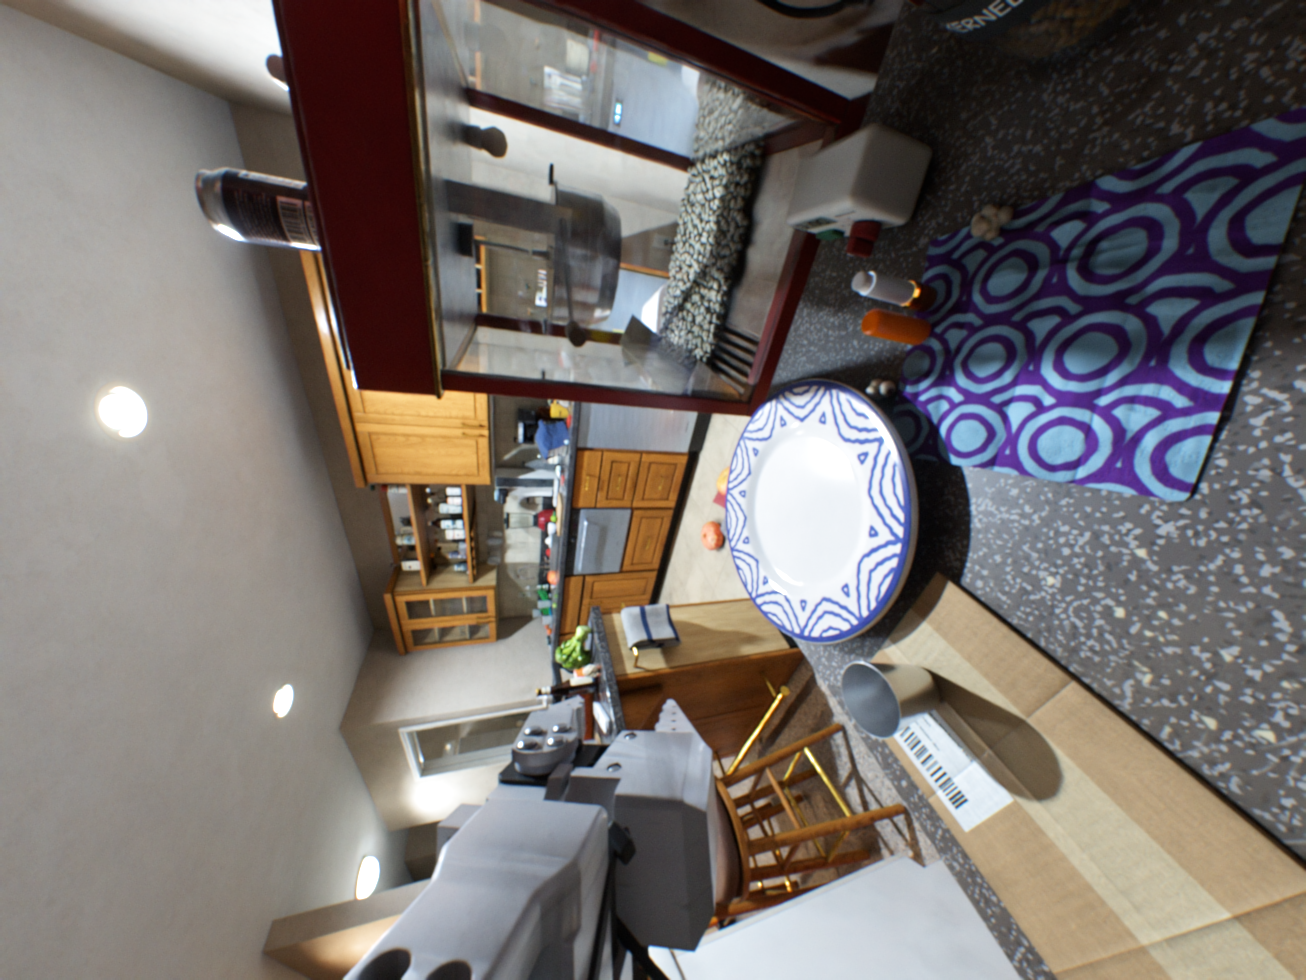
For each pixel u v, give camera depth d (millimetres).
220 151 1575
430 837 4492
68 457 1051
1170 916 172
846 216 305
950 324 274
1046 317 222
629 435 2380
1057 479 218
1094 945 196
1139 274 185
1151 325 183
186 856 1434
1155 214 180
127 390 1219
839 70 526
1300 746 145
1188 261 171
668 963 833
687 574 2841
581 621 3219
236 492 1724
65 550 1046
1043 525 226
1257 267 154
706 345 679
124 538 1215
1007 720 237
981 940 829
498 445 2798
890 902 956
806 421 390
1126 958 185
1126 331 191
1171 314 177
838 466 360
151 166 1272
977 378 256
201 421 1522
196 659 1502
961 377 266
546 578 3633
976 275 258
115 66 1132
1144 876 181
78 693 1076
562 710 153
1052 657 221
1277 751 150
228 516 1676
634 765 115
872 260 338
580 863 70
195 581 1499
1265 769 152
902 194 286
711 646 1567
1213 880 161
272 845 1963
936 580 281
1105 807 195
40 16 907
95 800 1114
